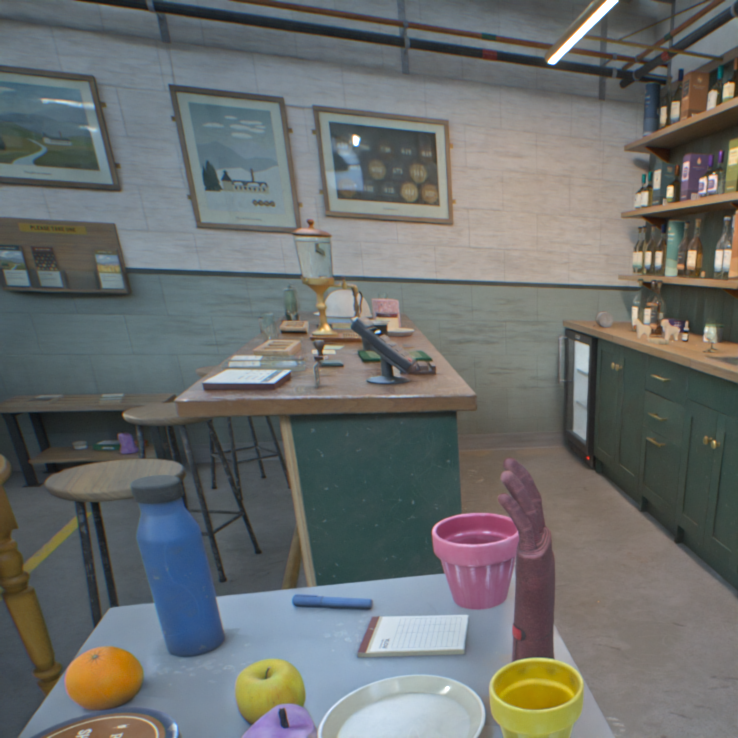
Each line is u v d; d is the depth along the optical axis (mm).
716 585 2860
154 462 1914
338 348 2364
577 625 2490
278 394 1547
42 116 3325
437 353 2364
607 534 3359
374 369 1959
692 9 3626
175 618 870
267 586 2680
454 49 3581
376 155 3843
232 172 3661
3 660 2131
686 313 4022
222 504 3531
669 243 3827
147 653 902
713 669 2250
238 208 3736
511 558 1022
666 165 3815
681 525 3149
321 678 865
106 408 3619
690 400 2928
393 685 836
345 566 1767
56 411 3552
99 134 3421
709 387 2752
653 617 2572
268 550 3006
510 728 681
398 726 776
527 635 764
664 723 1970
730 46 3315
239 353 2154
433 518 1792
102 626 962
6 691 1985
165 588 850
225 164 3637
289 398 1528
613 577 2891
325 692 837
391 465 1696
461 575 1013
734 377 2481
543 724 672
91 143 3426
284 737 593
